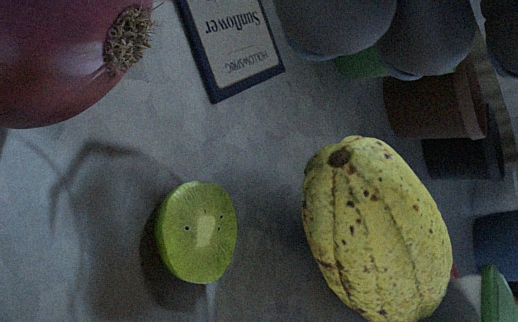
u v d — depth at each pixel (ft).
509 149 2.490
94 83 0.388
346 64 1.279
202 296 0.721
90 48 0.354
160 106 0.715
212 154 0.801
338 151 0.825
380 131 1.510
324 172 0.804
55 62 0.339
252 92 0.931
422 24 0.268
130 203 0.634
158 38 0.731
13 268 0.477
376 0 0.220
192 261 0.674
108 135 0.623
